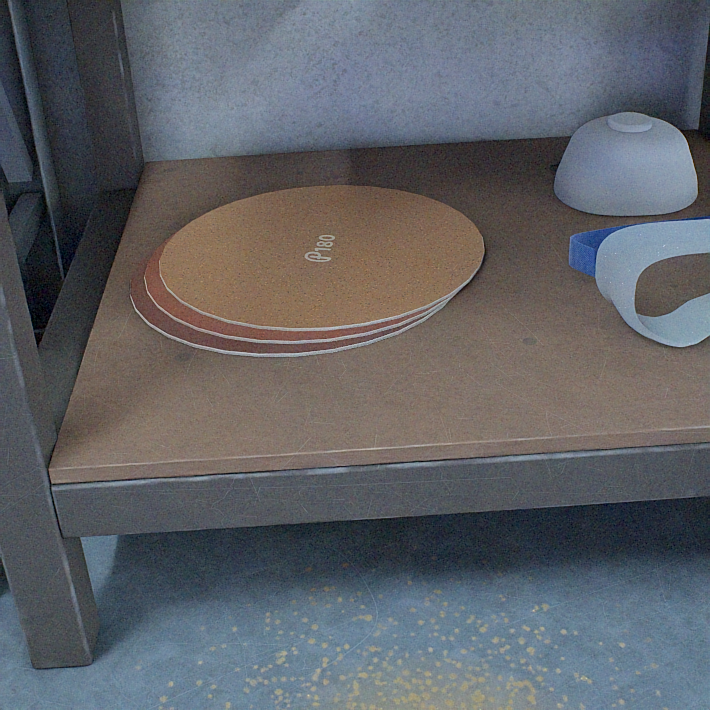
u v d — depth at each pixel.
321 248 0.864
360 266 0.835
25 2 1.007
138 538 0.838
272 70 1.050
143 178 1.025
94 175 1.096
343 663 0.721
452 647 0.729
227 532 0.839
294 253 0.859
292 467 0.654
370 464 0.656
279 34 1.033
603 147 0.899
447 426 0.665
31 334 0.635
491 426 0.662
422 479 0.660
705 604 0.750
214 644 0.741
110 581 0.798
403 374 0.716
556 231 0.887
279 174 1.017
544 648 0.724
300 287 0.810
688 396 0.679
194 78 1.051
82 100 1.057
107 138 1.010
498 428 0.660
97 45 0.966
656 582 0.771
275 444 0.657
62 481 0.652
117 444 0.665
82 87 0.985
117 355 0.754
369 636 0.741
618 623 0.739
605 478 0.665
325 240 0.876
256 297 0.800
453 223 0.892
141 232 0.923
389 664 0.719
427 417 0.674
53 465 0.650
